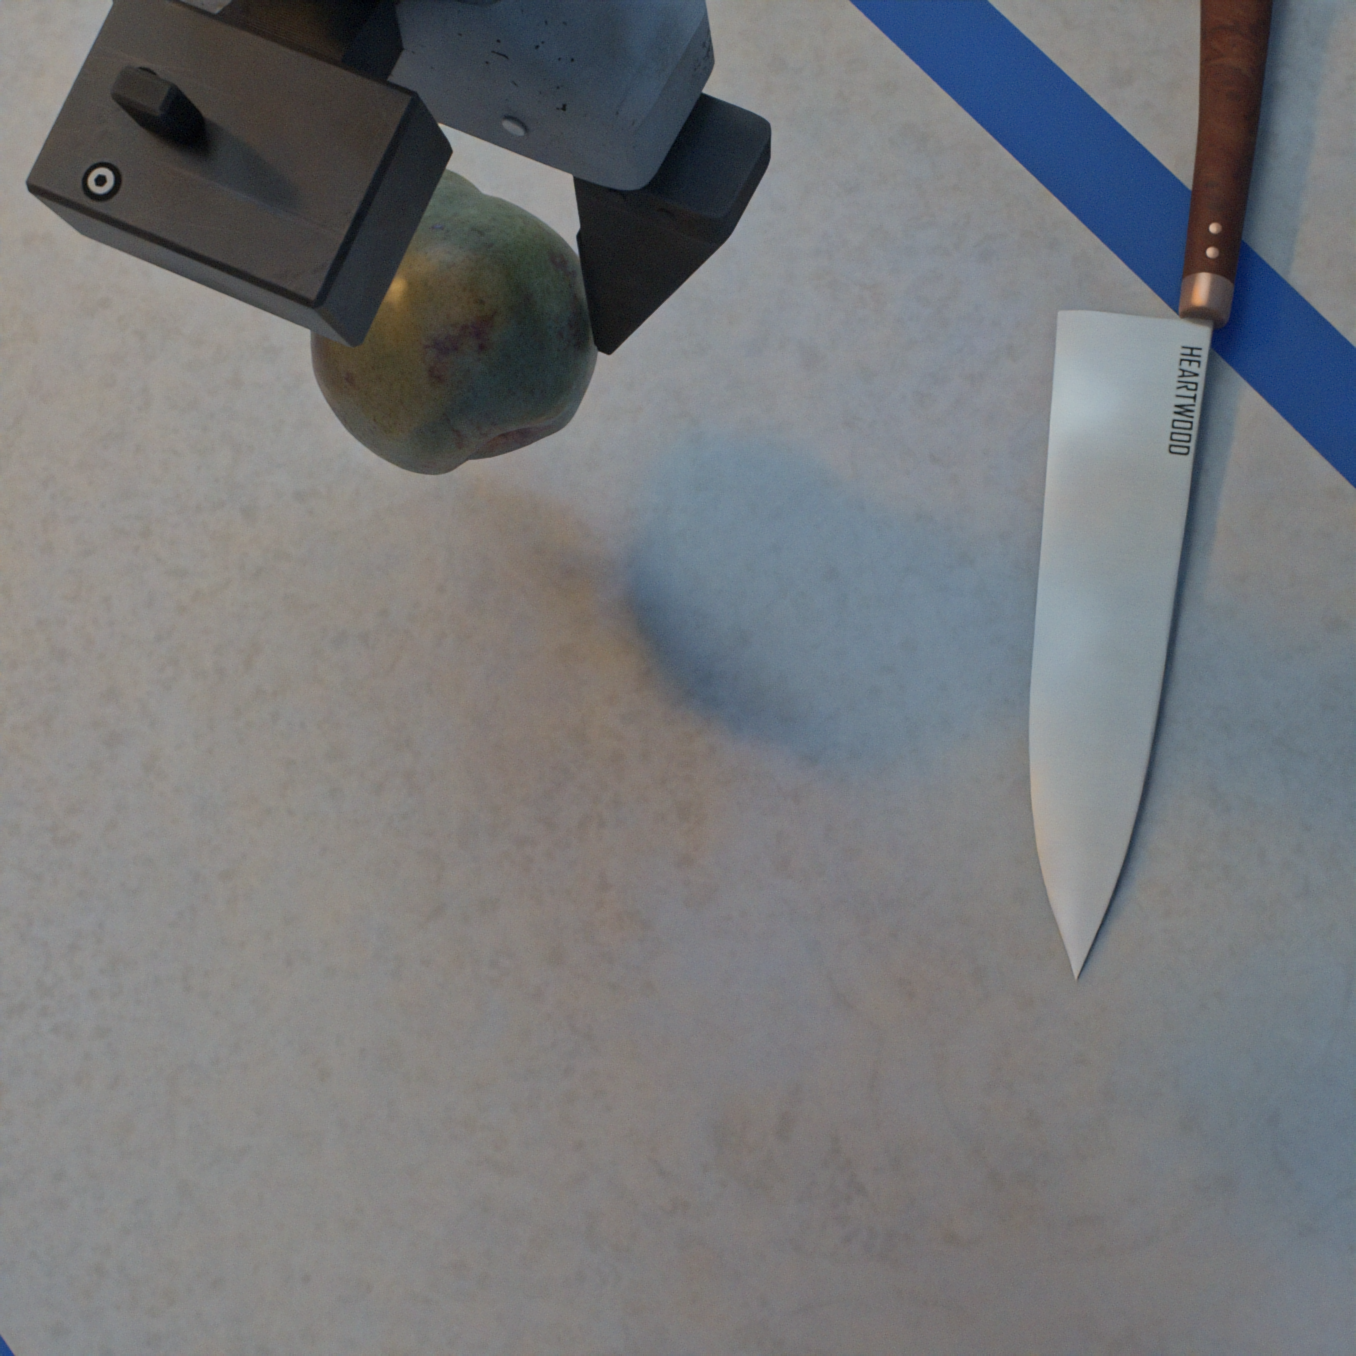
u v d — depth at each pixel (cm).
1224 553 70.8
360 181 45.8
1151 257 73.5
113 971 69.0
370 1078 67.8
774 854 69.0
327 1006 68.4
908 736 69.7
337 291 46.2
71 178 46.5
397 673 71.0
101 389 74.0
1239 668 69.8
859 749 69.7
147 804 70.3
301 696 71.0
